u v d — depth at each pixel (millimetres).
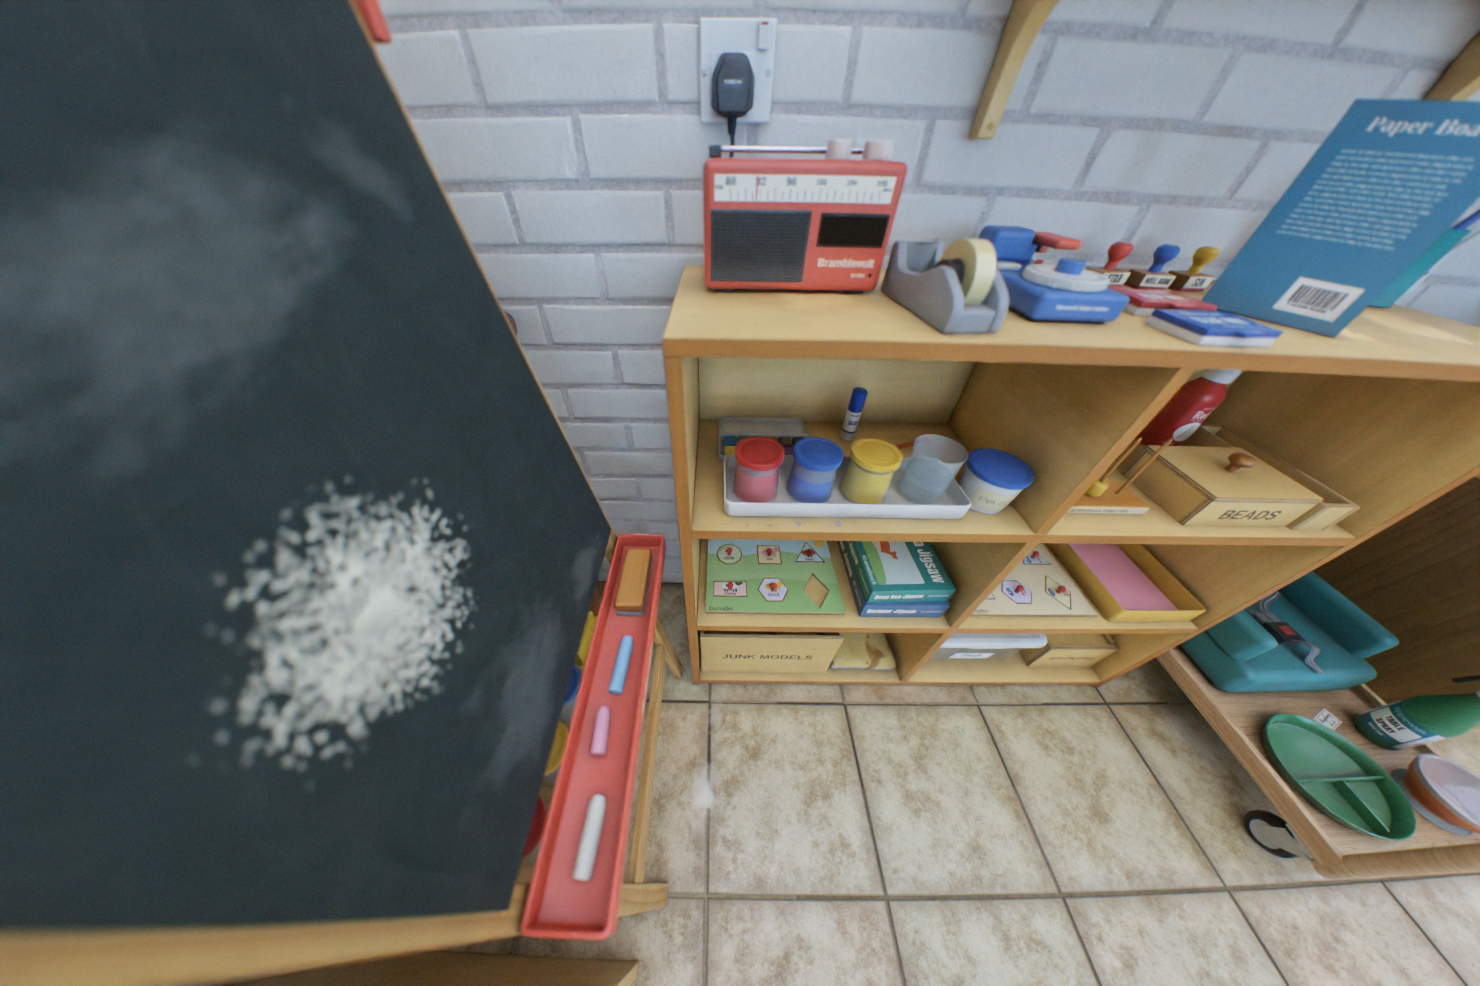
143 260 134
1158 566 778
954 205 505
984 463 537
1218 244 523
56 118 114
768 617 736
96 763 113
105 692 117
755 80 421
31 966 99
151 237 136
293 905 158
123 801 118
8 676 100
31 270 109
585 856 334
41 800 102
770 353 352
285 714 165
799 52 410
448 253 293
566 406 735
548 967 536
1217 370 587
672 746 838
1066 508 491
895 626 722
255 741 154
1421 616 751
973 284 337
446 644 257
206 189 153
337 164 210
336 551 194
